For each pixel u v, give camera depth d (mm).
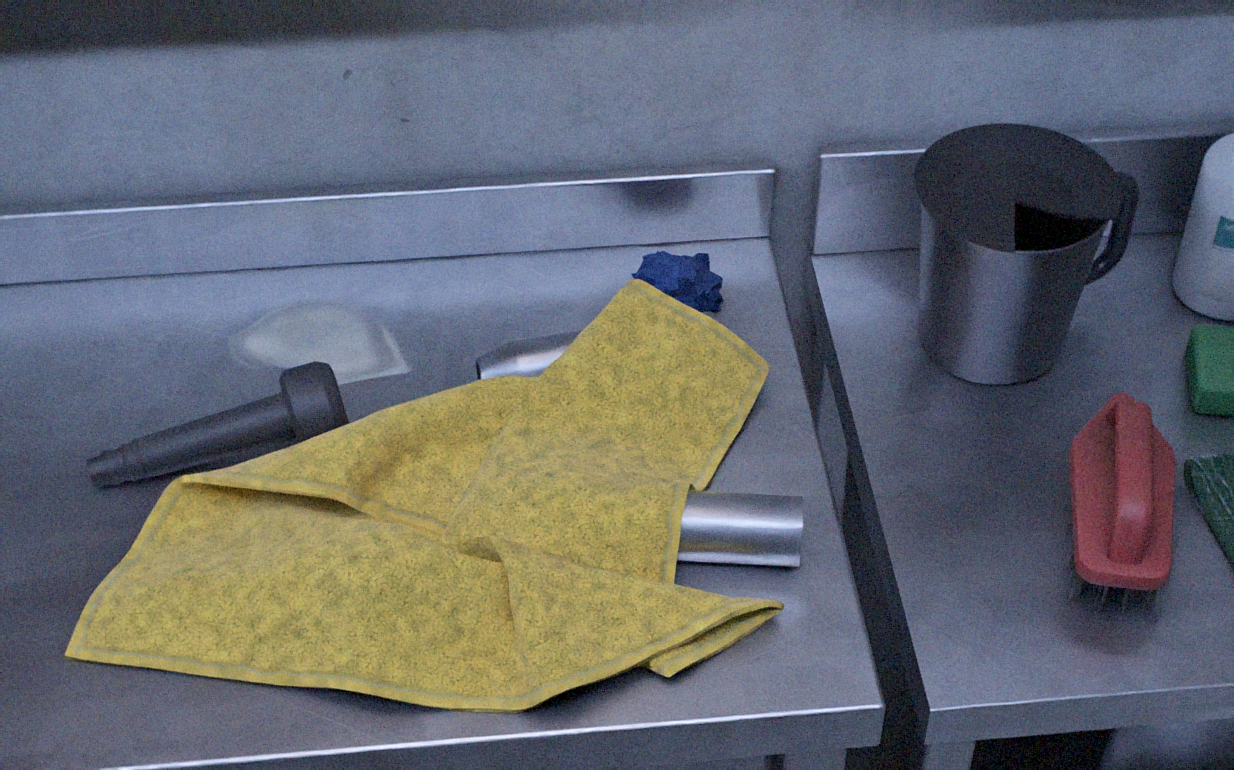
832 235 1478
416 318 1409
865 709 1189
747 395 1344
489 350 1388
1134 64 1417
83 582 1243
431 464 1296
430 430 1289
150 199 1396
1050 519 1318
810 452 1327
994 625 1258
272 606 1192
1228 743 1872
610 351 1314
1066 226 1396
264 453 1319
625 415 1314
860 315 1448
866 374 1407
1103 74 1420
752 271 1448
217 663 1193
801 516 1231
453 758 1176
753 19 1352
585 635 1189
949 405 1388
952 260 1326
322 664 1181
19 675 1194
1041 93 1426
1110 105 1441
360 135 1385
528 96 1377
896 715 1960
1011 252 1294
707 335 1335
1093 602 1272
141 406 1346
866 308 1453
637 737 1182
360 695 1188
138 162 1380
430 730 1172
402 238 1434
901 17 1365
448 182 1413
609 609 1205
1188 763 1886
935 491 1334
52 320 1401
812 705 1188
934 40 1382
